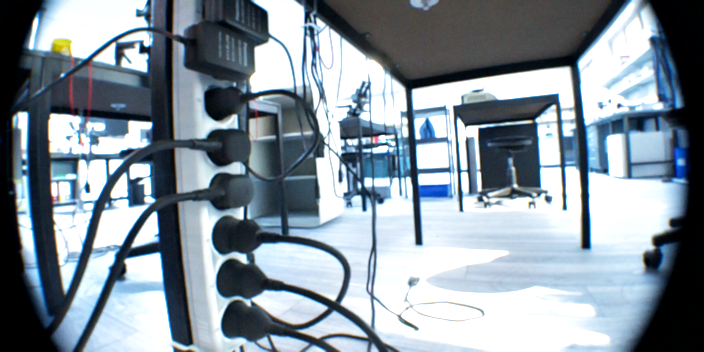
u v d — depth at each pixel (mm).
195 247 275
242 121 1135
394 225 1729
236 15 276
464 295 764
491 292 763
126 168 198
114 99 1209
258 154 2061
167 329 655
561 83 7243
